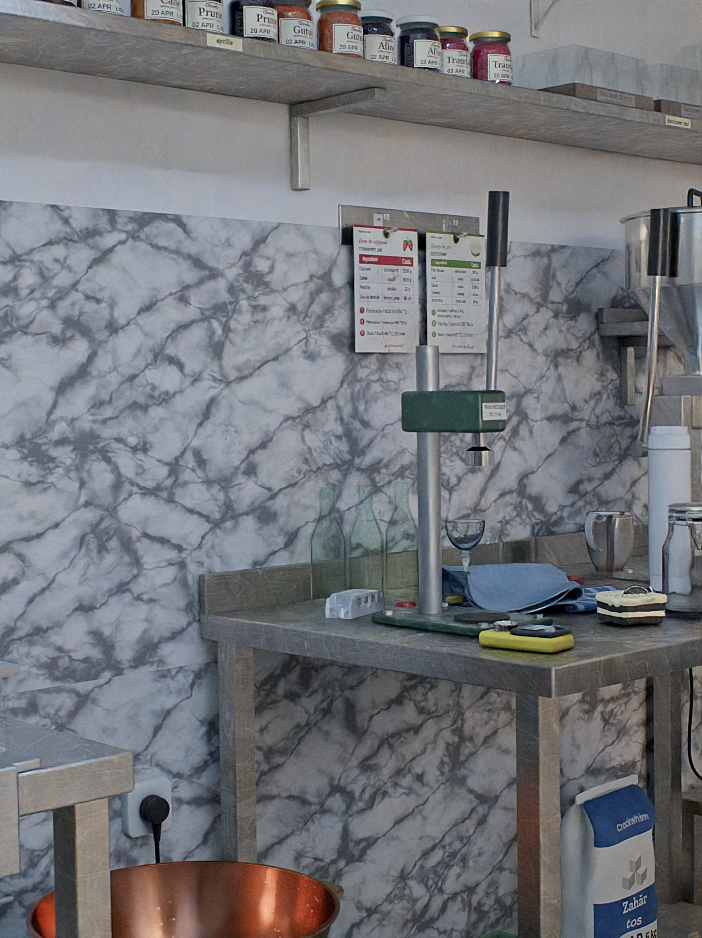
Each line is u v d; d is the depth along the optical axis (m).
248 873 2.138
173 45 2.085
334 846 2.638
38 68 2.219
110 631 2.323
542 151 2.959
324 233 2.590
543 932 1.958
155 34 2.050
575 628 2.210
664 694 3.148
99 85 2.289
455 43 2.547
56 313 2.247
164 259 2.373
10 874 1.389
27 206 2.211
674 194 3.244
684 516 2.295
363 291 2.618
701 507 2.288
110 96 2.302
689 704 3.320
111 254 2.308
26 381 2.216
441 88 2.415
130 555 2.344
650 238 2.628
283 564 2.547
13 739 1.552
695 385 2.736
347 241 2.619
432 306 2.730
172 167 2.381
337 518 2.625
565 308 3.013
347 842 2.658
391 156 2.692
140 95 2.338
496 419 2.204
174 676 2.404
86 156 2.277
